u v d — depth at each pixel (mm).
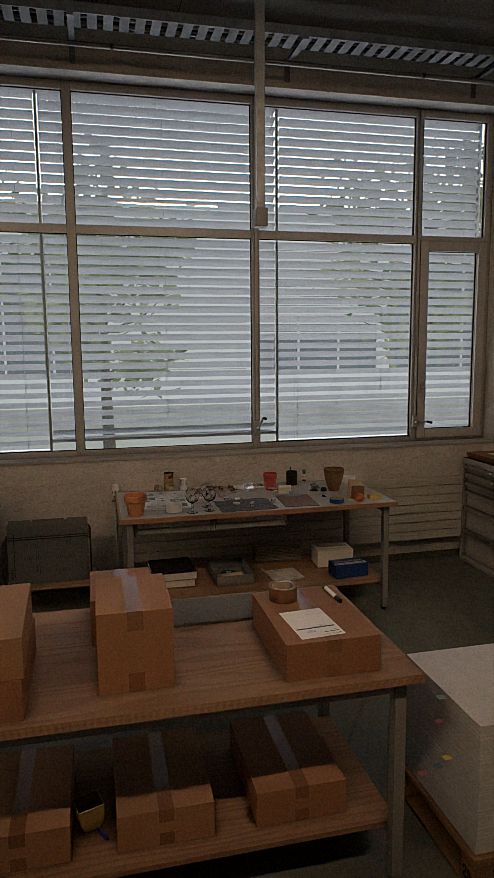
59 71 4369
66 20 4119
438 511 5416
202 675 2023
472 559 5245
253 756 2308
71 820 2076
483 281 5403
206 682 1980
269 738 2413
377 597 4594
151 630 1917
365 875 2180
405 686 2055
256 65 3578
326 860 2245
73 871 1957
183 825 2066
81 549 4312
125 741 2403
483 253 5371
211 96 4739
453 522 5342
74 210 4623
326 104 4939
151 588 2079
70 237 4640
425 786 2408
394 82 4864
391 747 2095
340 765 2441
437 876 2173
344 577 4420
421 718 2416
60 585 4222
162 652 1934
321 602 2285
